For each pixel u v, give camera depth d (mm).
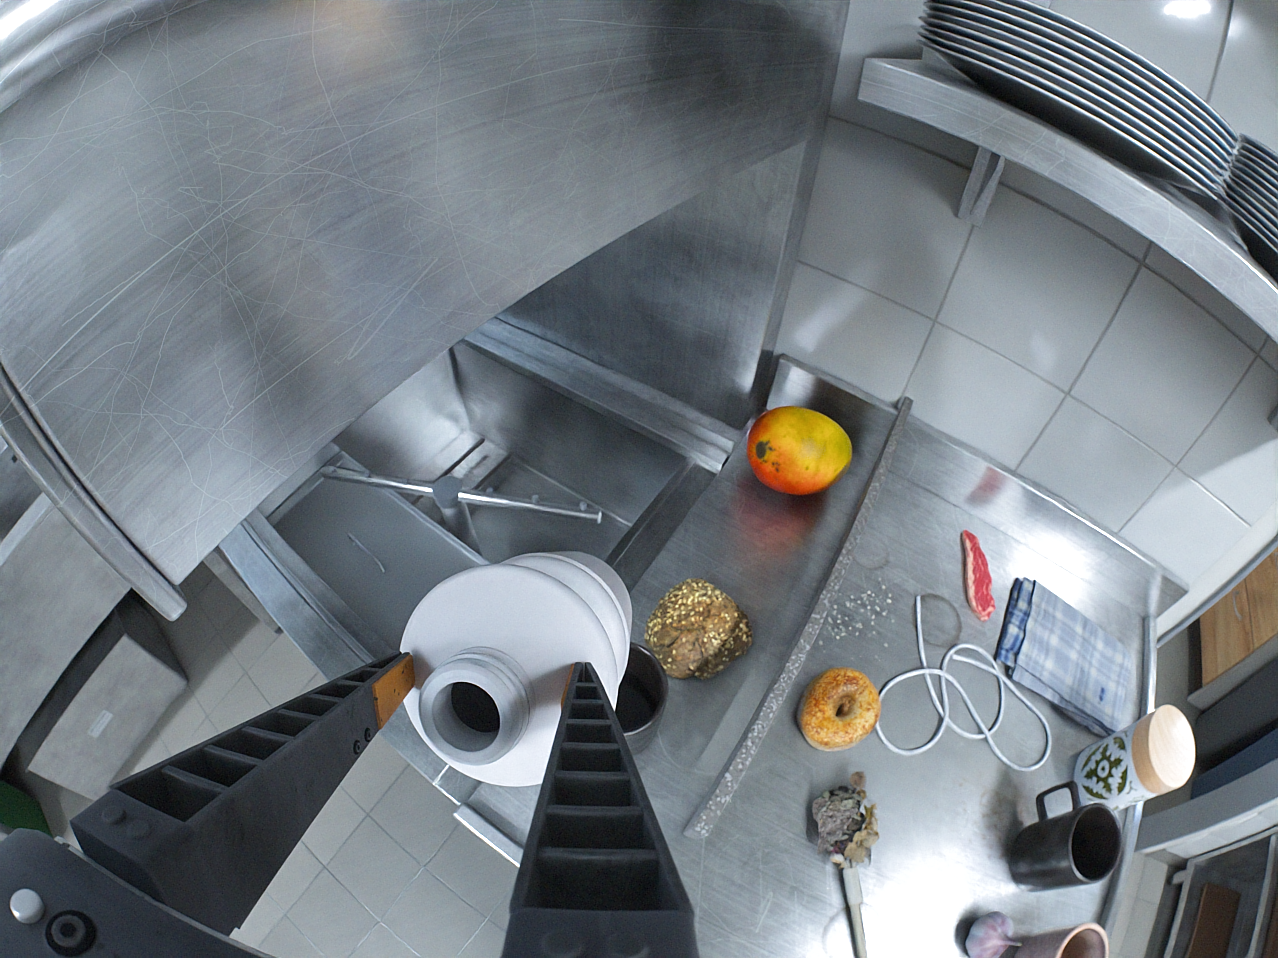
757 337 705
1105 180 210
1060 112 214
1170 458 502
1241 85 192
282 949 827
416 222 170
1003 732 534
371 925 936
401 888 1016
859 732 511
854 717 521
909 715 552
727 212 605
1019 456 660
